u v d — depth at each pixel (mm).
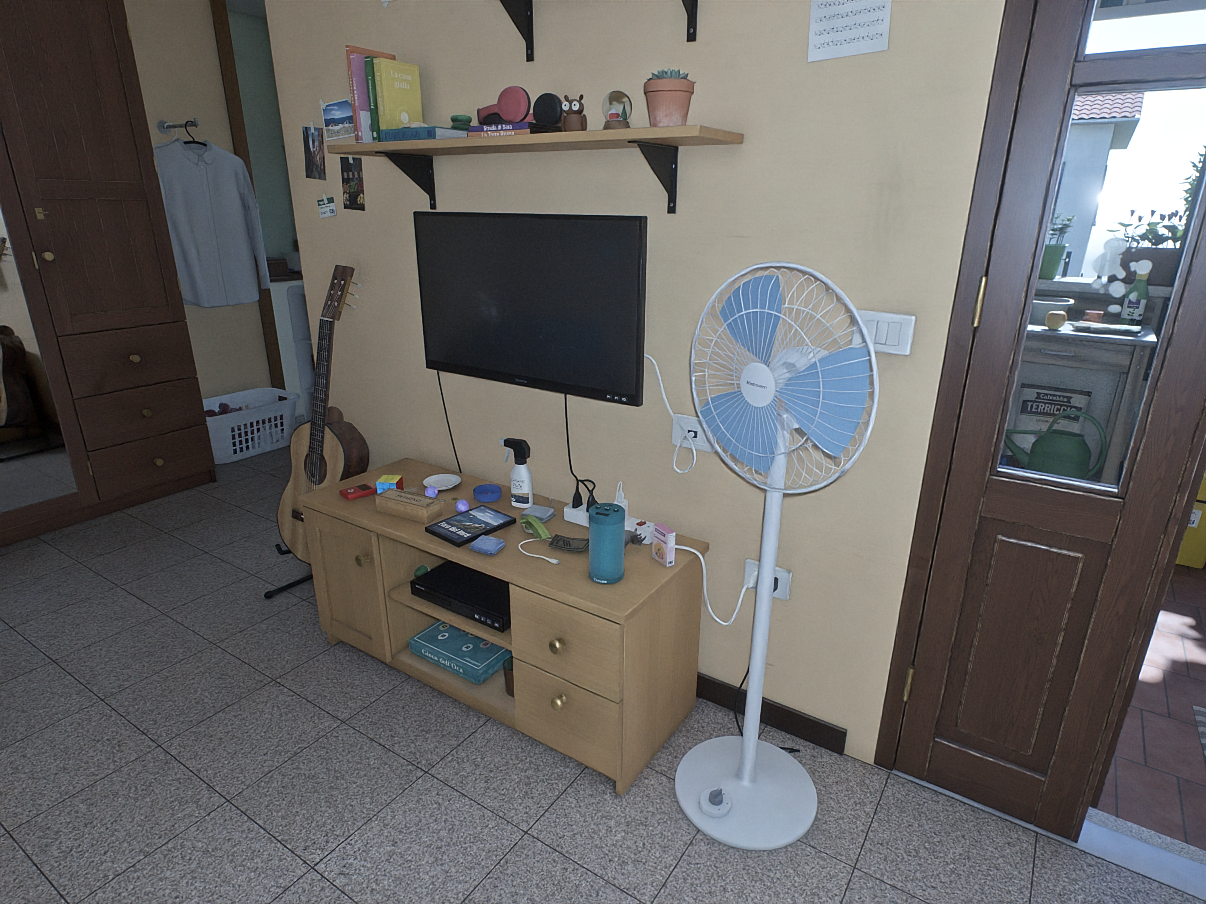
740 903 1380
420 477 2142
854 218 1394
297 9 2071
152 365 3056
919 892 1406
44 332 2711
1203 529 2625
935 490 1460
